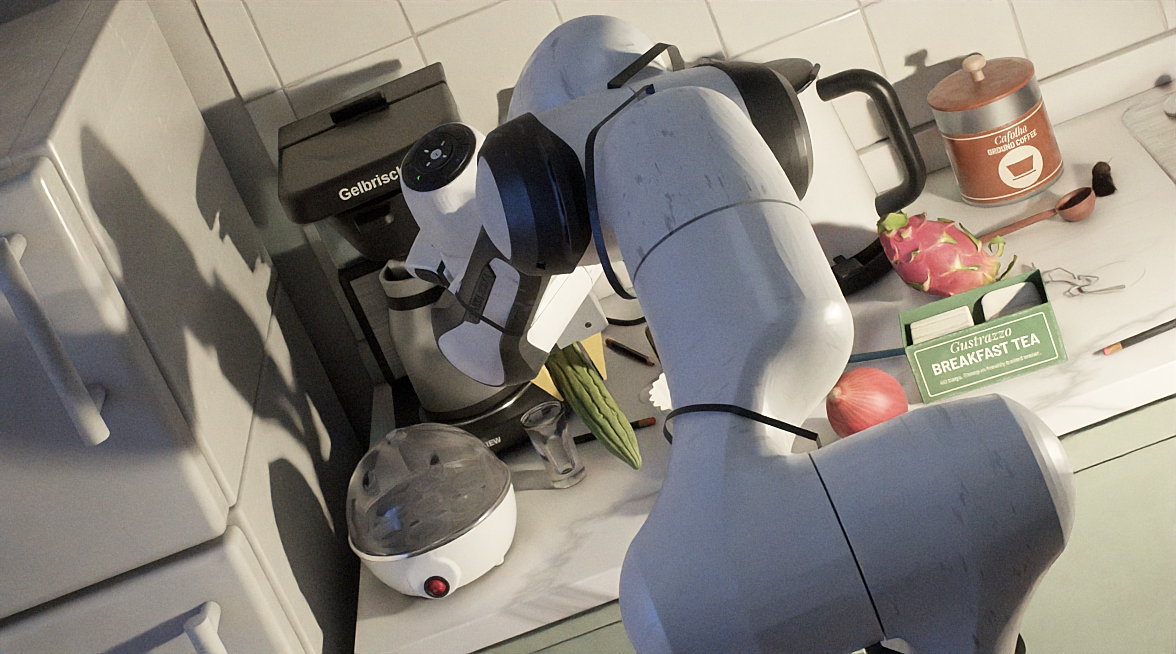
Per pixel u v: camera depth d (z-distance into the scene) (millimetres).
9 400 1899
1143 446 2044
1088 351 2048
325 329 2584
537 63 1514
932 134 2510
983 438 1203
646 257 1309
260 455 2156
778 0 2458
